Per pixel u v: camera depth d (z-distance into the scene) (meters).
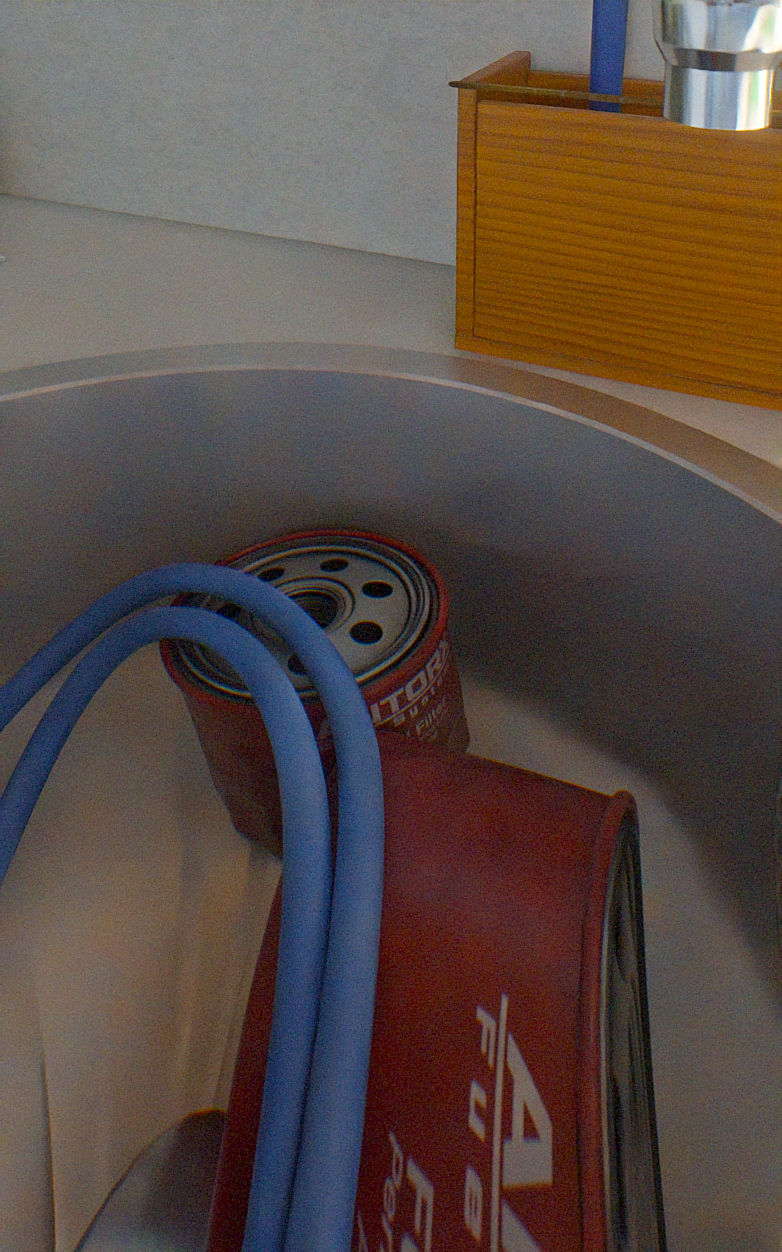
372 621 0.348
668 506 0.351
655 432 0.367
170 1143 0.291
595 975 0.232
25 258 0.528
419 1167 0.228
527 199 0.405
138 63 0.573
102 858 0.336
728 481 0.337
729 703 0.327
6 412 0.387
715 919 0.320
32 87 0.607
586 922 0.238
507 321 0.419
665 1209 0.287
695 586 0.342
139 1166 0.289
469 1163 0.226
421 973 0.238
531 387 0.399
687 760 0.343
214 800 0.354
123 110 0.584
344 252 0.536
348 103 0.526
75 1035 0.305
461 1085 0.229
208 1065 0.299
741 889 0.321
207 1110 0.294
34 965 0.316
